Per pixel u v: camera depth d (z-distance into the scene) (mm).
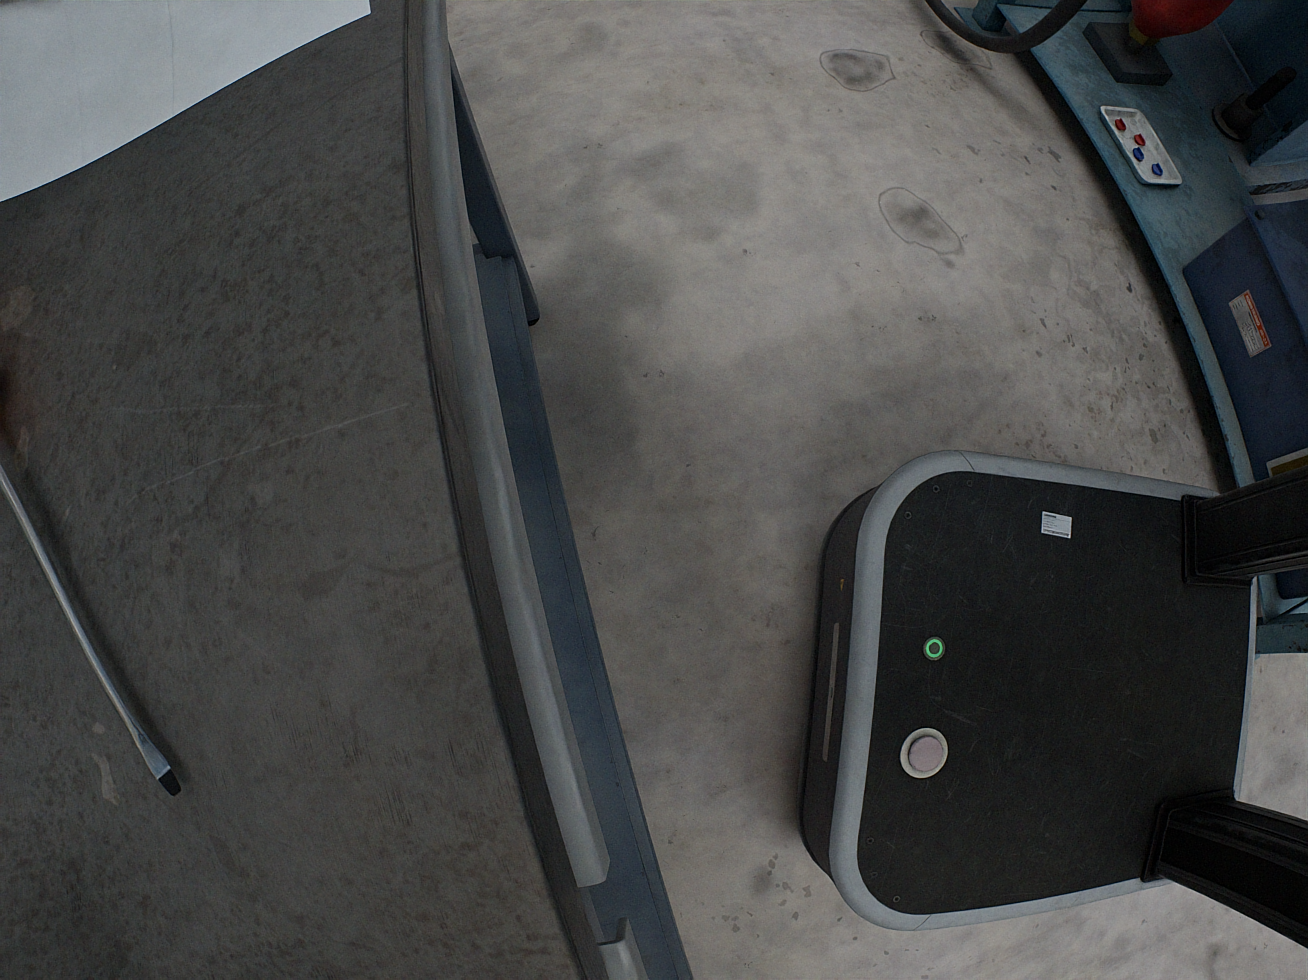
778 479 925
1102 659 640
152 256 169
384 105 176
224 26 187
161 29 187
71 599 151
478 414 207
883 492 671
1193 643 641
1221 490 930
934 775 623
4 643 148
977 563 656
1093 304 977
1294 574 759
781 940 826
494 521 202
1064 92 944
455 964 139
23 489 156
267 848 142
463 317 213
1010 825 613
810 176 1002
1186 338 974
